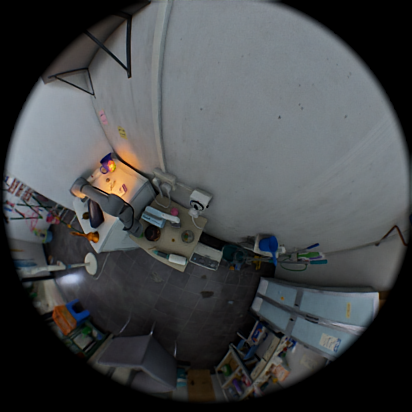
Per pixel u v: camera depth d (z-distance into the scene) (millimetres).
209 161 248
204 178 319
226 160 222
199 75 66
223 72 55
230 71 51
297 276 604
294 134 91
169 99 119
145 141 261
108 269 502
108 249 239
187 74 65
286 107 64
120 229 334
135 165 473
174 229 538
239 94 84
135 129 217
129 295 437
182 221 582
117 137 283
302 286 349
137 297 474
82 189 95
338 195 81
